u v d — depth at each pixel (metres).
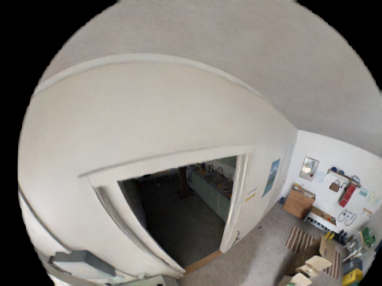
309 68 0.104
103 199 0.241
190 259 1.356
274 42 0.080
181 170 2.734
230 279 0.969
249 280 0.891
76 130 0.115
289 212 2.211
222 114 0.415
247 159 0.695
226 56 0.199
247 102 0.474
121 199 0.318
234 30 0.079
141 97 0.217
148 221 2.109
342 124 0.298
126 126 0.228
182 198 3.122
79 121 0.114
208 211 2.611
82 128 0.130
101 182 0.214
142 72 0.176
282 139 1.054
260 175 0.917
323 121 0.517
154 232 1.837
